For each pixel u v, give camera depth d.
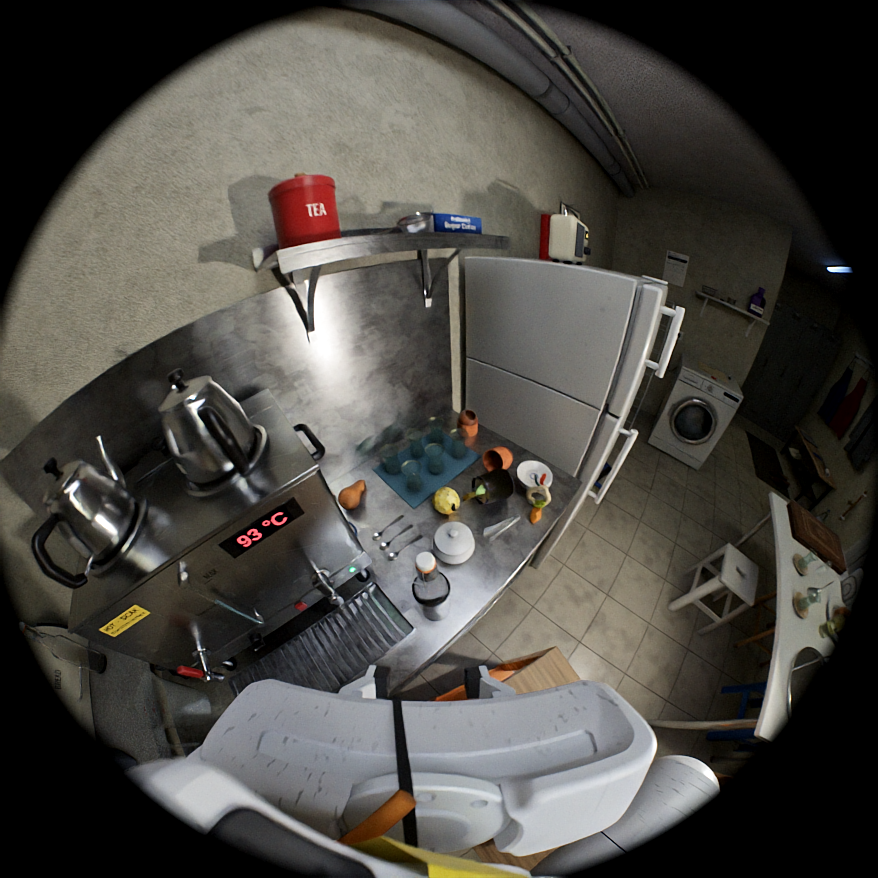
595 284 0.490
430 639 0.461
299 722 0.068
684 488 1.576
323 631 0.454
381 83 0.265
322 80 0.202
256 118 0.200
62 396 0.189
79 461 0.156
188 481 0.296
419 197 0.542
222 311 0.393
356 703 0.089
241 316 0.427
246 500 0.273
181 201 0.221
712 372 1.409
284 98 0.197
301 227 0.299
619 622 1.000
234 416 0.293
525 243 0.919
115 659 0.239
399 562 0.608
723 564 0.726
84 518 0.144
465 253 0.752
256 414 0.430
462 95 0.374
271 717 0.066
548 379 0.742
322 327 0.573
